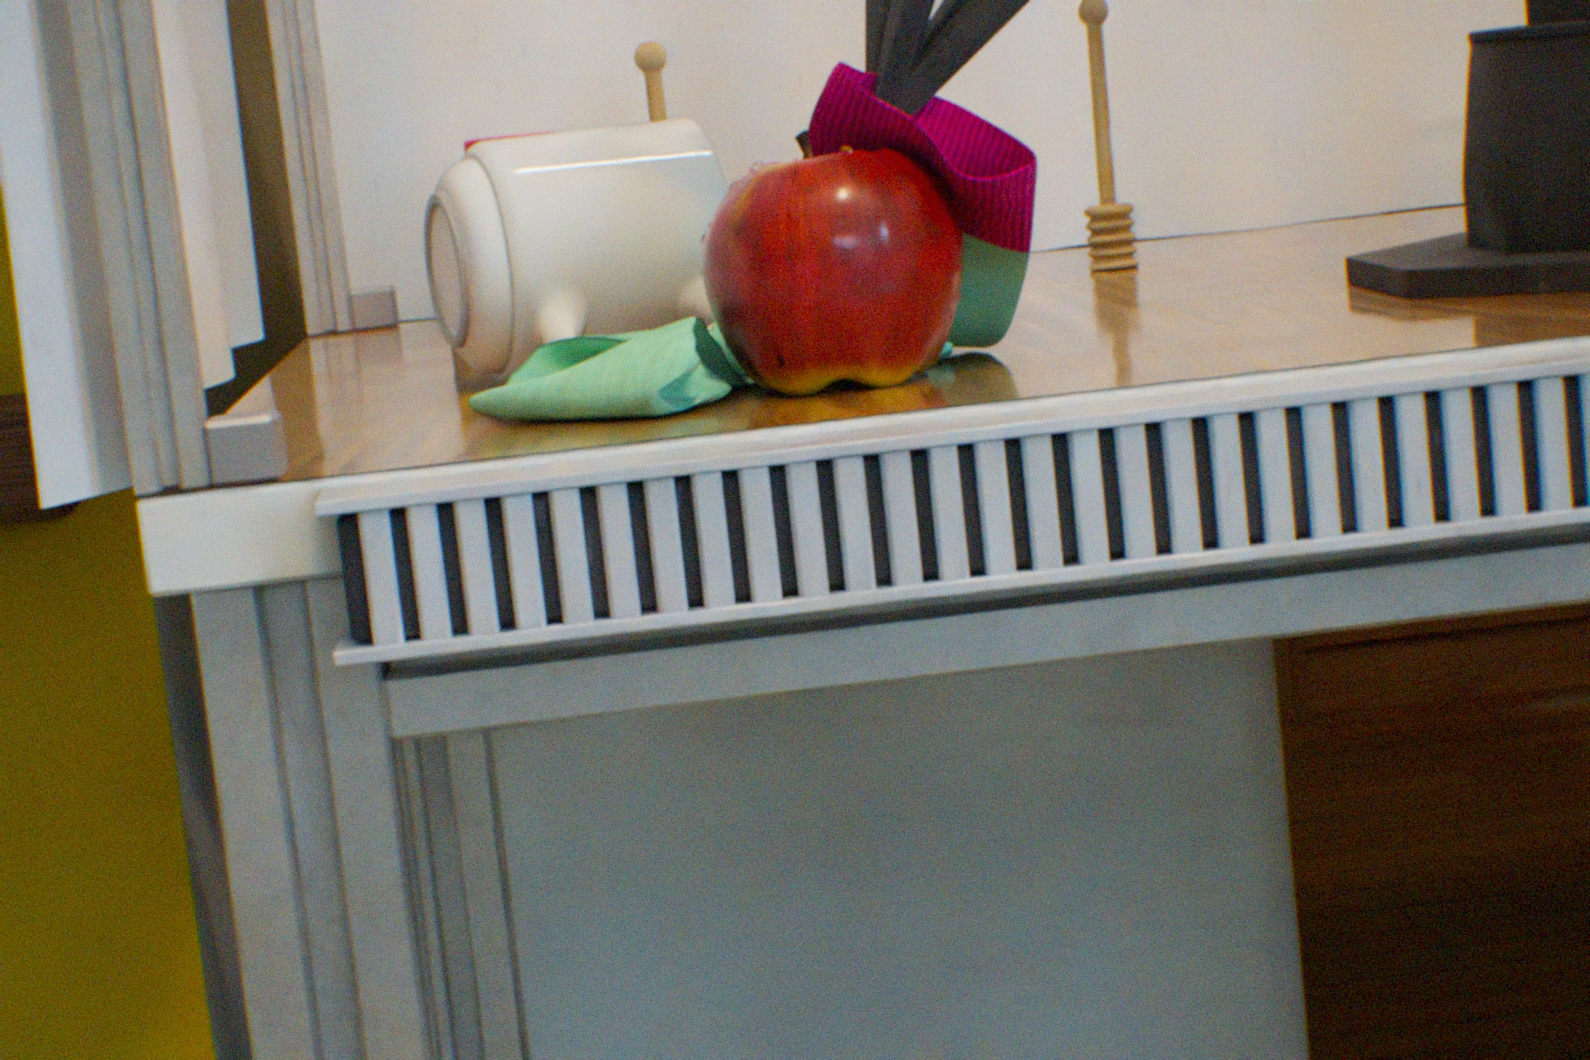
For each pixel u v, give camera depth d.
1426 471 0.876
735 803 1.652
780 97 1.484
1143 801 1.662
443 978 1.464
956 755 1.654
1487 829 3.778
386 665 0.920
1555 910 3.419
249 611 0.903
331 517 0.891
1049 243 1.515
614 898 1.656
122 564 1.587
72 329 0.896
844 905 1.662
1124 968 1.673
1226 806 1.664
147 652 1.593
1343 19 1.508
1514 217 1.082
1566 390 0.879
